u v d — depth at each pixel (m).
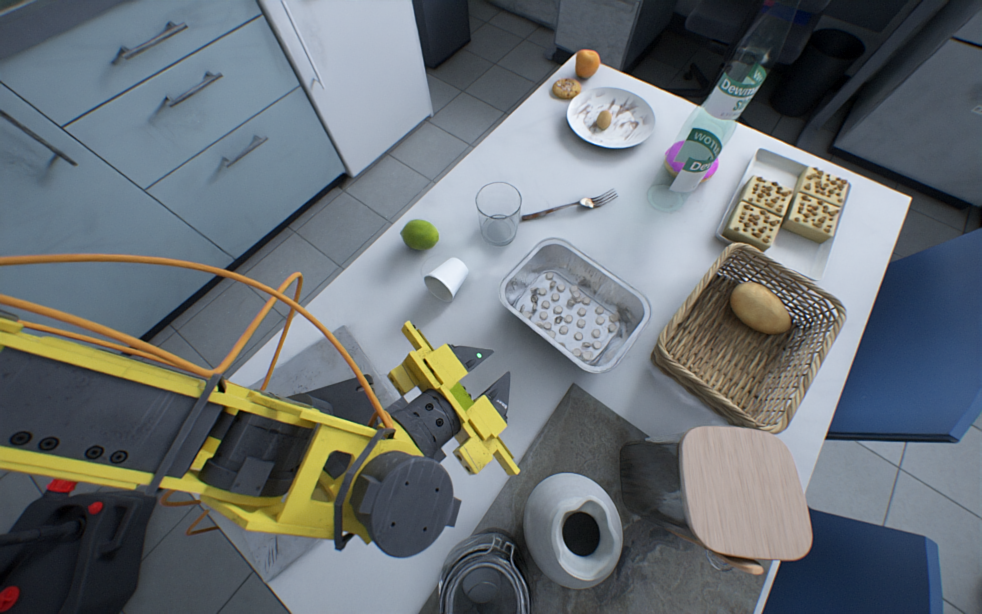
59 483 1.033
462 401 0.358
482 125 1.852
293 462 0.274
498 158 0.759
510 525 0.479
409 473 0.240
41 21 0.732
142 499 1.100
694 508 0.313
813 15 1.426
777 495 0.316
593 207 0.697
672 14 1.993
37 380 0.210
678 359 0.570
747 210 0.659
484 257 0.657
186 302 1.412
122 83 0.888
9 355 0.206
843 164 1.720
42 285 0.979
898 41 1.397
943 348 0.546
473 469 0.340
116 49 0.849
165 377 0.240
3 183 0.824
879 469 1.172
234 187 1.246
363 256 0.660
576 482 0.414
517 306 0.616
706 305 0.607
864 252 0.655
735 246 0.575
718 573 0.455
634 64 1.976
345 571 0.462
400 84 1.571
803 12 1.433
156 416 0.235
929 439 0.485
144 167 1.015
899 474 1.165
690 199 0.709
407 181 1.699
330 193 1.673
